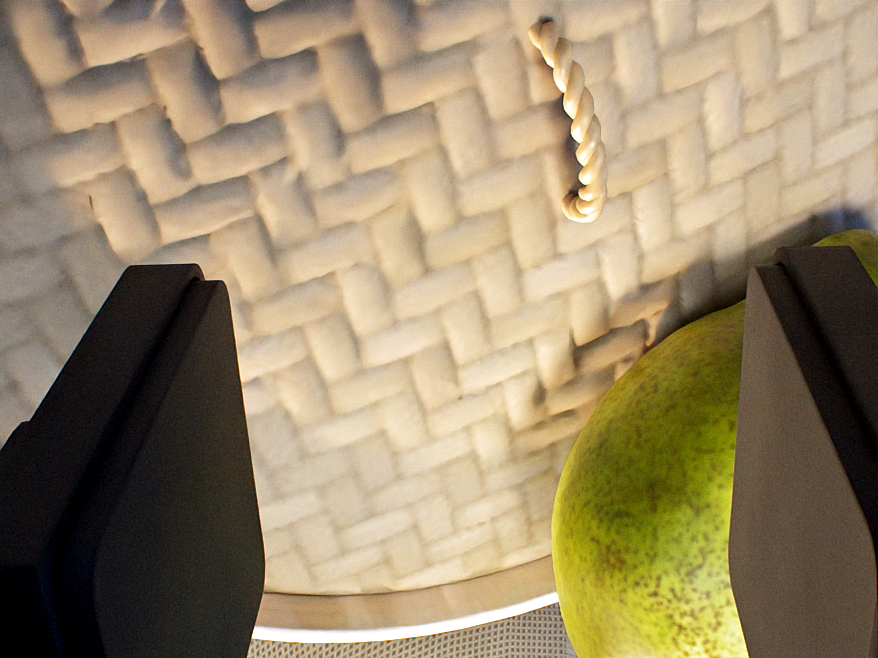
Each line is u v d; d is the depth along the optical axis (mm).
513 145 184
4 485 68
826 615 72
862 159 217
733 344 195
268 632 221
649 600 187
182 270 93
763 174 208
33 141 161
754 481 94
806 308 84
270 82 166
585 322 211
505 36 174
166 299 89
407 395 207
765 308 88
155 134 165
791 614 82
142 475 74
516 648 292
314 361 196
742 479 99
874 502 65
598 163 176
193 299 92
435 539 235
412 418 210
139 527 73
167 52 159
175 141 167
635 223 203
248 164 171
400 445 214
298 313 189
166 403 79
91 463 71
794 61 196
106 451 74
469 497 230
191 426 85
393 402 207
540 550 250
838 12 195
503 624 292
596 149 176
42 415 75
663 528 186
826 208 220
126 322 86
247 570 102
